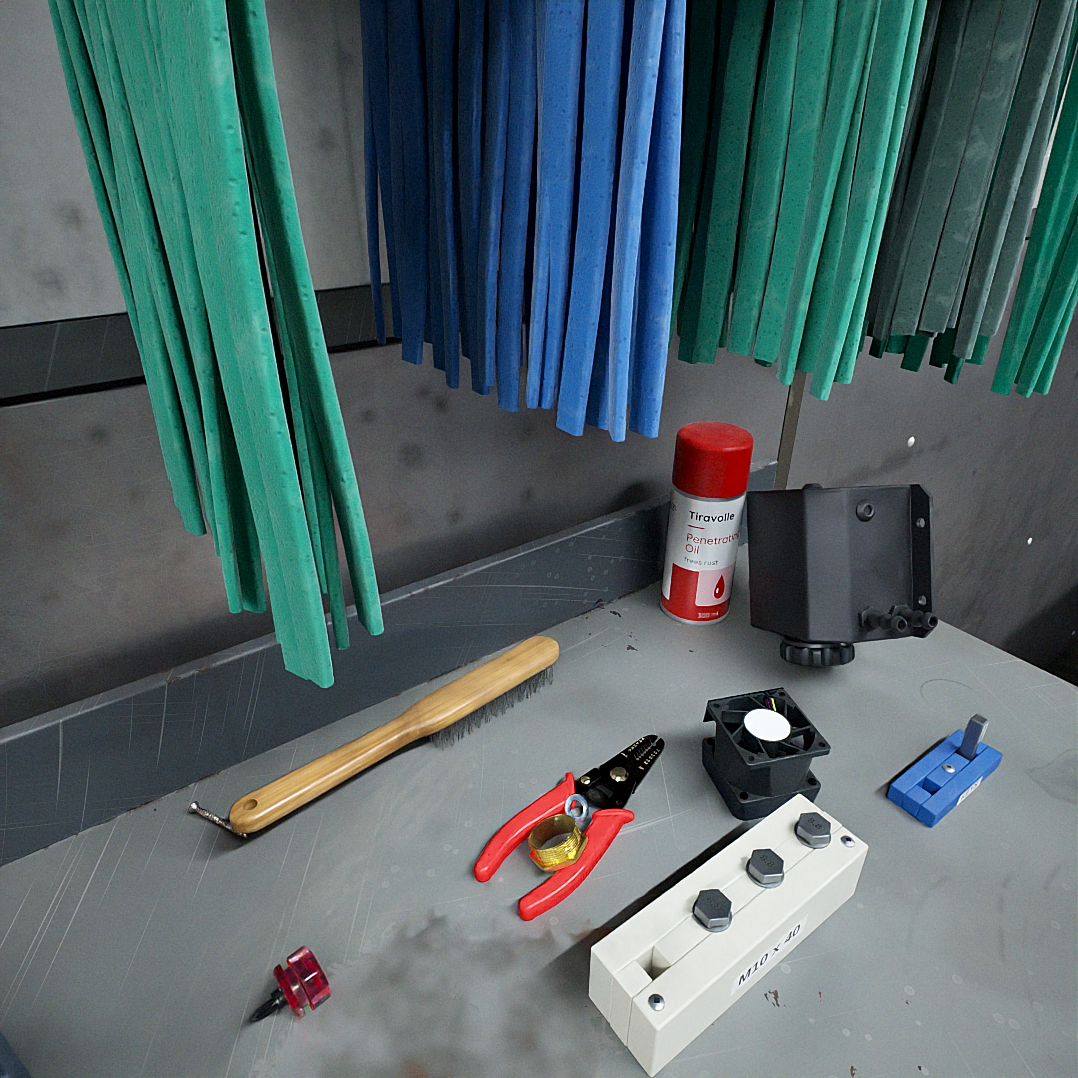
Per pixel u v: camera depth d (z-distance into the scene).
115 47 0.212
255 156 0.175
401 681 0.587
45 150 0.360
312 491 0.243
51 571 0.436
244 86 0.166
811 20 0.289
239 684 0.501
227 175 0.157
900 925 0.419
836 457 0.919
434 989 0.388
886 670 0.618
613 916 0.424
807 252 0.311
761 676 0.611
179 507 0.312
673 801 0.497
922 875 0.447
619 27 0.218
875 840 0.469
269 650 0.504
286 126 0.417
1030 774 0.517
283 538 0.205
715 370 0.719
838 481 0.946
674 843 0.467
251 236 0.164
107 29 0.209
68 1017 0.376
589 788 0.497
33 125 0.354
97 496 0.435
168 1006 0.380
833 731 0.555
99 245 0.387
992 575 1.450
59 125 0.359
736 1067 0.355
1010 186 0.353
